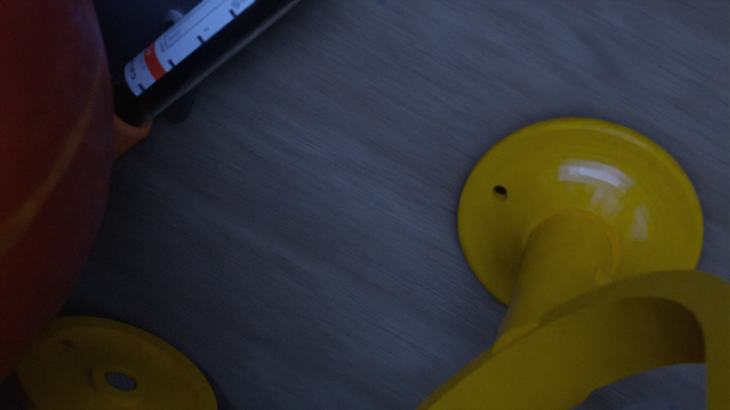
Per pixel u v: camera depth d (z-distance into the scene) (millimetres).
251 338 279
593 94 220
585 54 216
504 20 218
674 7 207
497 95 226
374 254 254
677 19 208
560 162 221
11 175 139
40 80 142
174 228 269
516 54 221
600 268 204
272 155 250
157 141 258
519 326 182
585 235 212
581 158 220
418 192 243
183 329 284
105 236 277
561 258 202
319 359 275
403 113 235
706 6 205
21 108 139
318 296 265
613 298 166
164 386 271
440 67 227
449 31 223
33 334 166
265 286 269
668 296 152
